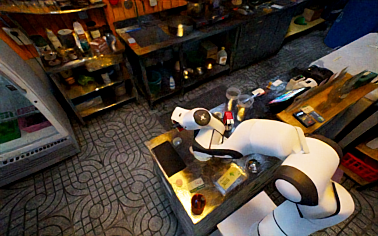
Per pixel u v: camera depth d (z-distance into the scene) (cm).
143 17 239.7
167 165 111.3
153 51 204.5
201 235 144.7
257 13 270.2
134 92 253.7
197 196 87.4
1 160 179.0
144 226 173.2
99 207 182.8
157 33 247.0
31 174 203.2
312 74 151.1
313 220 54.8
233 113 139.0
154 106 268.9
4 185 197.6
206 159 96.8
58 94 244.4
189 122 78.0
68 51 188.1
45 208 182.5
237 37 269.1
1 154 176.2
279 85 159.7
